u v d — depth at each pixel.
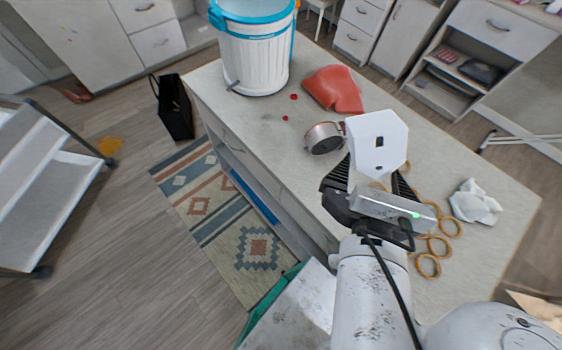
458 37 1.922
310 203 0.655
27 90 1.991
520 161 1.889
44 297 1.270
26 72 1.914
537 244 1.557
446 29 1.762
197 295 1.312
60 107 1.919
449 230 0.637
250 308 1.291
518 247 1.540
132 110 1.943
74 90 2.018
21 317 1.222
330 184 0.321
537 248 1.544
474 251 0.612
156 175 1.657
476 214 0.623
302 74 0.919
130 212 1.523
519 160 1.893
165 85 1.777
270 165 0.708
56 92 1.997
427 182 0.707
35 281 1.305
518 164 1.873
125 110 1.939
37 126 1.105
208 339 1.217
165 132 1.850
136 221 1.496
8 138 1.008
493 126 2.063
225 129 0.883
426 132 0.805
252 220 1.534
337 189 0.321
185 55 2.293
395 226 0.281
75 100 1.923
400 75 2.236
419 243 0.615
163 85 1.752
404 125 0.328
